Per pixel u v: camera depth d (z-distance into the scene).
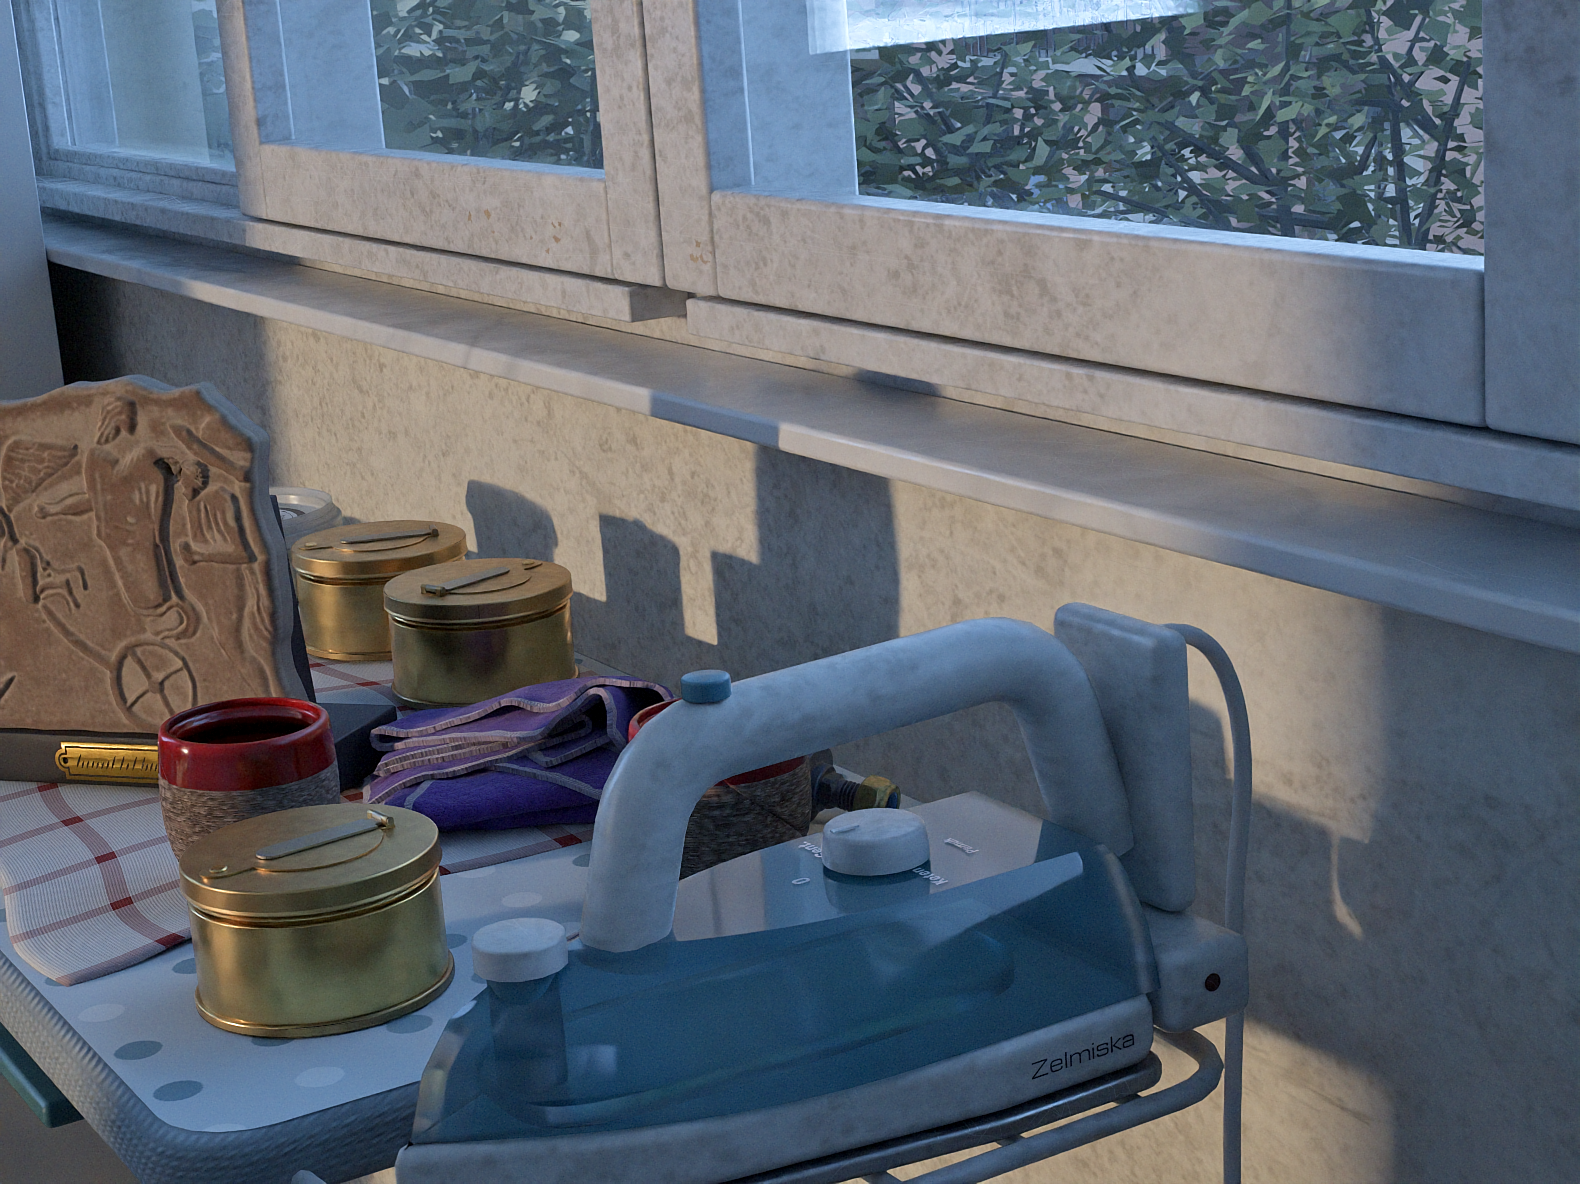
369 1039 0.888
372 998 0.897
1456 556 0.860
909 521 1.185
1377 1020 0.975
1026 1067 0.815
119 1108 0.856
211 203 1.972
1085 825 0.870
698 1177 0.778
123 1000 0.936
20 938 1.000
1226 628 1.007
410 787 1.093
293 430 1.843
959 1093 0.806
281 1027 0.891
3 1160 2.209
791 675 0.809
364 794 1.114
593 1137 0.773
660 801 0.782
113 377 2.186
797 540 1.273
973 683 0.833
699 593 1.370
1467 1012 0.933
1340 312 0.919
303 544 1.365
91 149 2.277
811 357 1.219
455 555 1.355
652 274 1.344
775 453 1.276
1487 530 0.890
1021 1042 0.815
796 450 1.158
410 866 0.899
